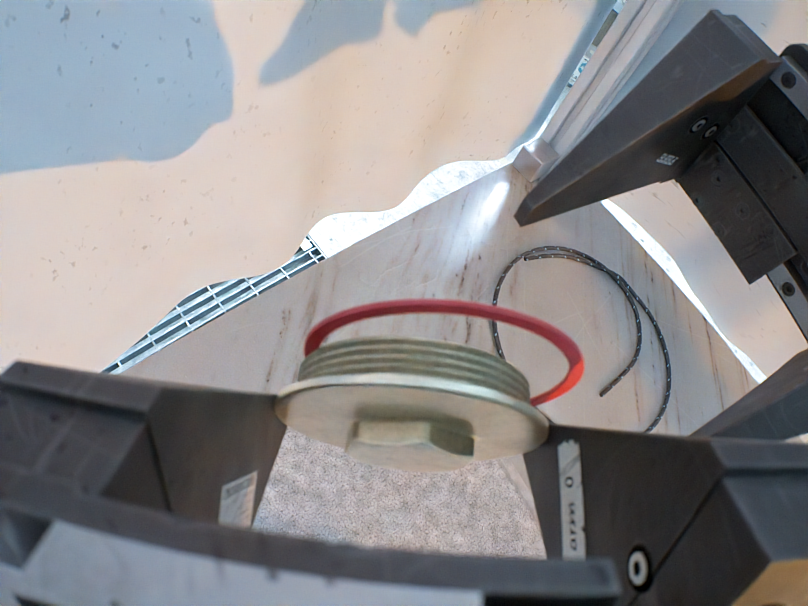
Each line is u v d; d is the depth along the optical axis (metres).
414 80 0.357
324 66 0.296
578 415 0.456
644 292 0.558
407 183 0.493
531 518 0.393
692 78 0.131
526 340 0.482
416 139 0.426
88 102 0.199
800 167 0.146
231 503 0.094
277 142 0.306
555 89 0.551
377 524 0.363
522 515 0.393
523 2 0.376
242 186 0.325
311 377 0.117
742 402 0.134
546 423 0.115
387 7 0.291
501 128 0.543
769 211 0.155
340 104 0.354
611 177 0.155
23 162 0.192
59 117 0.192
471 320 0.477
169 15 0.191
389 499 0.374
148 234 0.310
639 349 0.508
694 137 0.154
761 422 0.112
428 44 0.328
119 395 0.057
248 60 0.236
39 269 0.245
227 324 0.414
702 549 0.057
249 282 1.298
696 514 0.060
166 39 0.202
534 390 0.458
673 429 0.476
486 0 0.334
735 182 0.163
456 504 0.385
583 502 0.098
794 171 0.140
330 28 0.271
